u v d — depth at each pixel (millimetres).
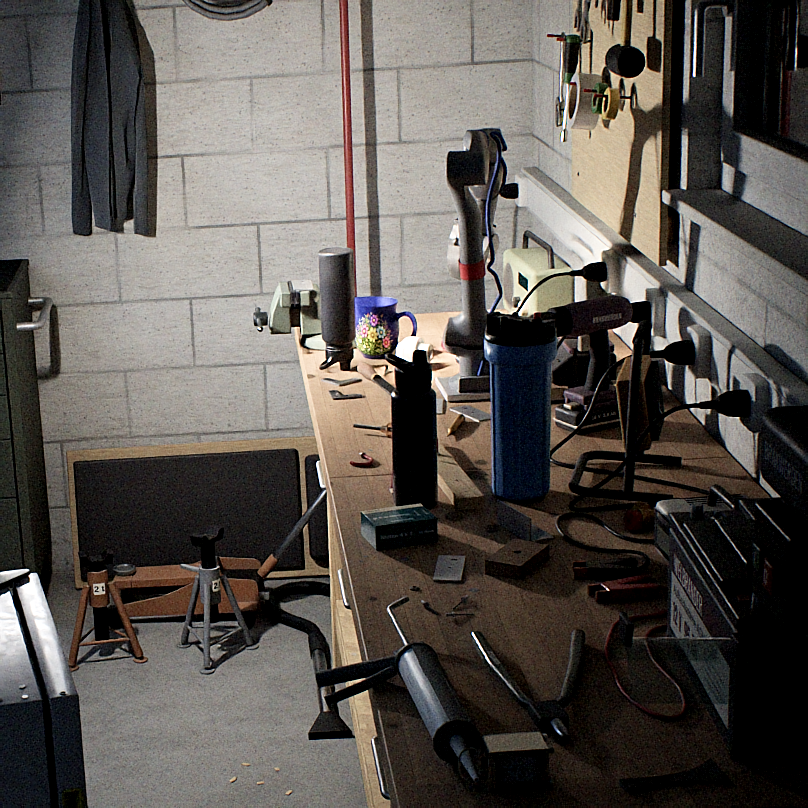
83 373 5038
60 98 4810
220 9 4581
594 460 3049
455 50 4742
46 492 5096
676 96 3281
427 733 2106
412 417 2813
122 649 4650
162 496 5018
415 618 2440
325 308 3674
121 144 4733
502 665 2236
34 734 2384
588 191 3937
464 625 2406
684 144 3242
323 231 4897
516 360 2782
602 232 3823
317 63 4763
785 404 2591
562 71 3940
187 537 5025
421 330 4023
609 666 2245
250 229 4902
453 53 4744
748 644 1478
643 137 3403
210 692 4362
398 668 2235
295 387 5033
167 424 5076
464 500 2848
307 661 4501
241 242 4913
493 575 2573
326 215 4884
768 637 1488
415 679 2152
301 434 5073
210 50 4761
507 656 2301
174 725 4200
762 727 1977
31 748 2389
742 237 2798
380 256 4914
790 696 1964
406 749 2071
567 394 3222
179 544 5028
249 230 4903
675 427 3200
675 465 2995
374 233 4895
